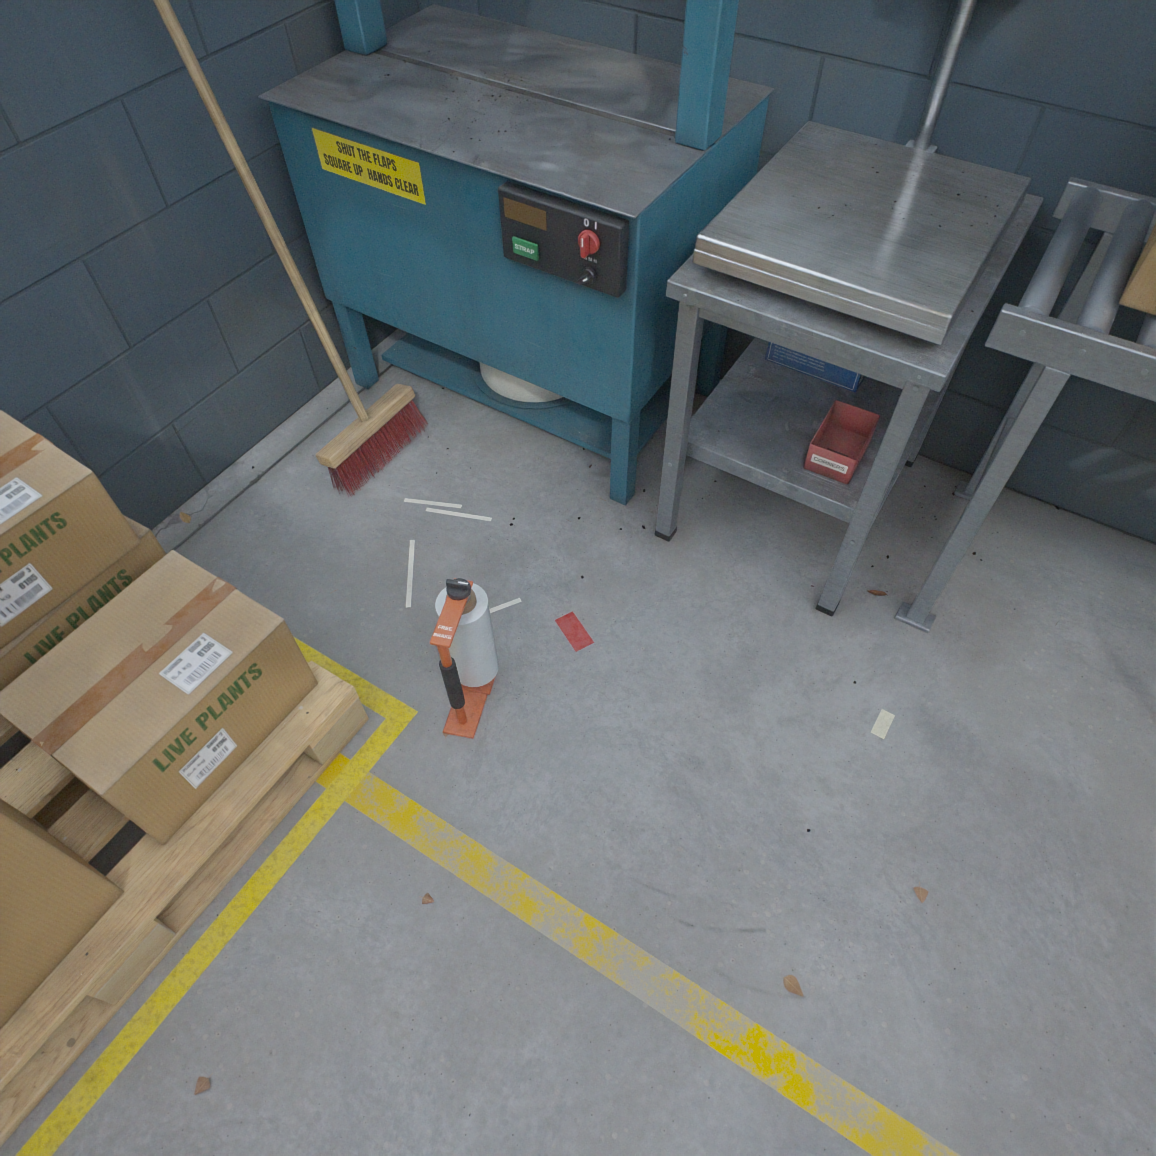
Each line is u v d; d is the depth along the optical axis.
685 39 1.492
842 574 1.822
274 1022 1.435
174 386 1.990
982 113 1.627
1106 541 2.077
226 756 1.518
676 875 1.583
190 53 1.558
